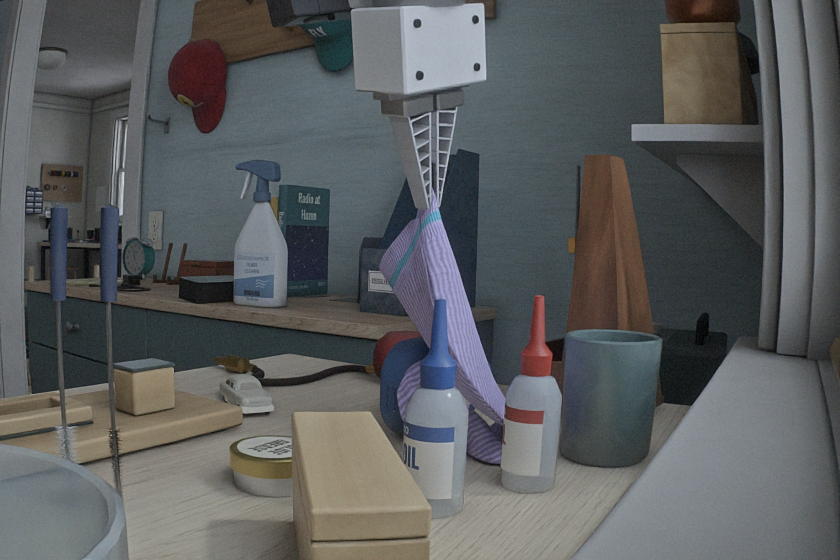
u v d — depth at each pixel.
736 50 0.645
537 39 1.338
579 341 0.448
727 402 0.360
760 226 0.720
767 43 0.532
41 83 6.135
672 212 1.212
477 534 0.336
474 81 0.457
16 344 2.723
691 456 0.265
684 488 0.227
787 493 0.211
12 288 2.698
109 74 6.032
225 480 0.399
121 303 1.383
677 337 1.034
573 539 0.327
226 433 0.501
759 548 0.170
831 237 0.485
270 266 1.229
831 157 0.481
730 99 0.653
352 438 0.293
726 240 1.159
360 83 0.436
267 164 1.238
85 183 7.189
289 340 1.138
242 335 1.196
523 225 1.373
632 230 0.584
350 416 0.331
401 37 0.399
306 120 1.659
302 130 1.666
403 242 0.498
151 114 1.992
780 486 0.219
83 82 6.275
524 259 1.375
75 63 5.498
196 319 1.261
